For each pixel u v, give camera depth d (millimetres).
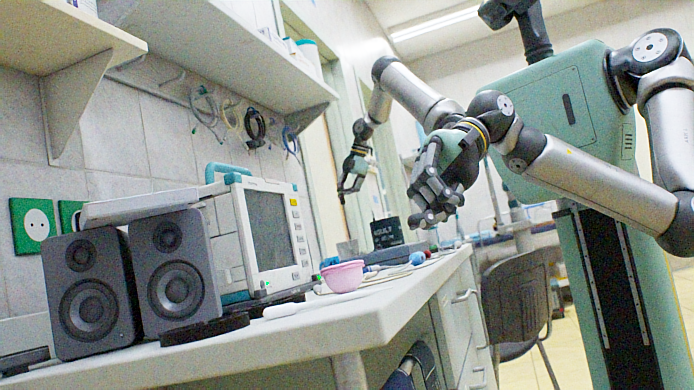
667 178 865
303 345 489
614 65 1040
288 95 1864
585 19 6147
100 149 1047
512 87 1178
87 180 993
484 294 1995
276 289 988
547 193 1160
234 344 508
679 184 842
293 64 1598
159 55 1320
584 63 1070
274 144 1822
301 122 2069
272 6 2273
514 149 833
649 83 966
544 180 833
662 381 1169
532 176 835
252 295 907
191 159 1372
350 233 3166
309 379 986
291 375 996
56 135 918
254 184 1000
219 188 935
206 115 1501
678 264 5875
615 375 1239
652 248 1182
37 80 925
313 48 1978
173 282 713
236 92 1711
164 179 1239
